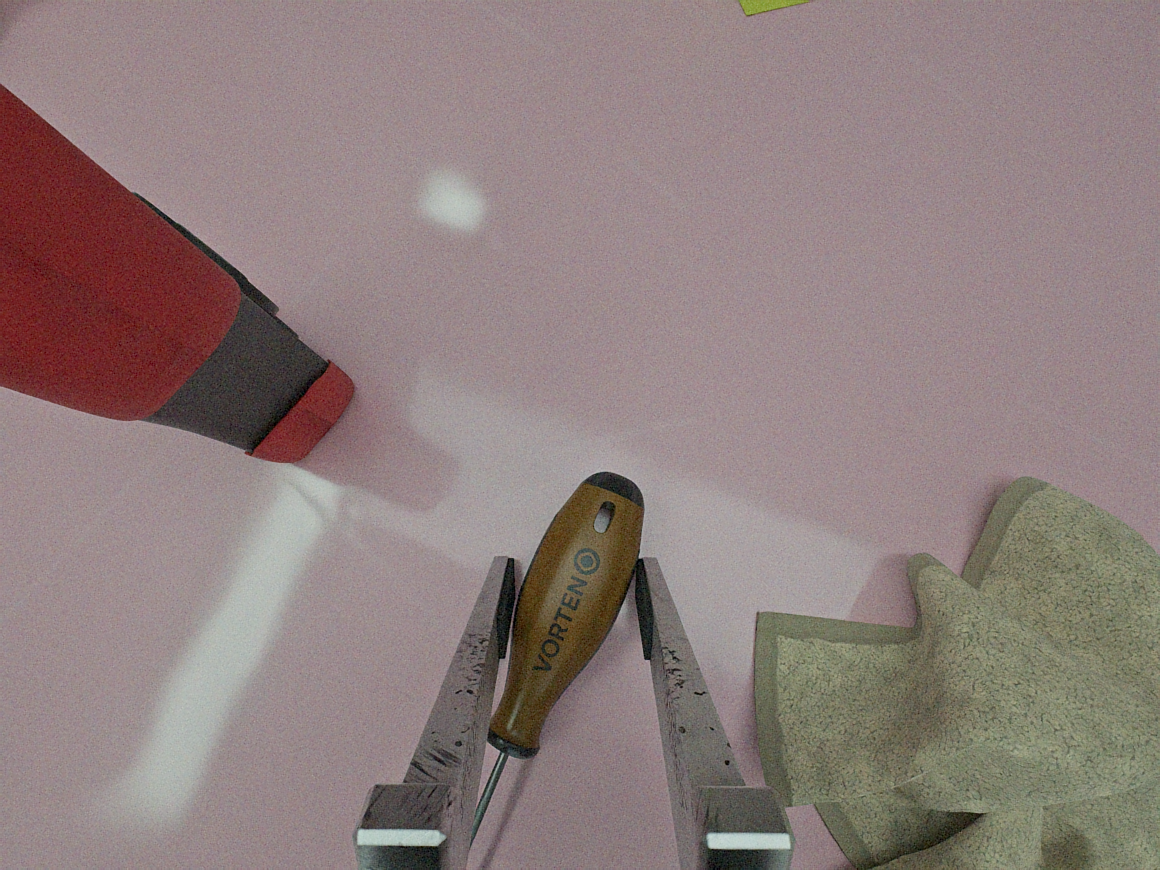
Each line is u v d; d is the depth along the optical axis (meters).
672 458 0.221
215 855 0.194
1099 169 0.245
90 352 0.104
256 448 0.181
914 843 0.192
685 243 0.239
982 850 0.162
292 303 0.235
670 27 0.261
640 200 0.244
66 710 0.204
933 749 0.157
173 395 0.134
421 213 0.243
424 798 0.108
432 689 0.204
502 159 0.248
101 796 0.198
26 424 0.225
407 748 0.200
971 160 0.246
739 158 0.247
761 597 0.210
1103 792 0.145
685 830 0.121
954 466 0.219
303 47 0.260
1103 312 0.232
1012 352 0.229
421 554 0.214
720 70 0.256
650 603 0.178
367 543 0.215
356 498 0.218
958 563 0.212
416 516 0.217
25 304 0.091
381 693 0.204
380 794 0.109
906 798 0.192
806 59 0.257
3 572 0.214
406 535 0.215
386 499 0.218
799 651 0.204
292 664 0.206
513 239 0.240
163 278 0.108
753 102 0.253
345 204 0.244
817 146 0.248
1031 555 0.190
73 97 0.256
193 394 0.141
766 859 0.103
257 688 0.205
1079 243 0.238
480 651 0.154
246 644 0.208
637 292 0.235
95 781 0.199
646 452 0.221
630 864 0.193
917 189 0.244
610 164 0.247
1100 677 0.157
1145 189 0.243
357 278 0.237
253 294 0.159
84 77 0.258
